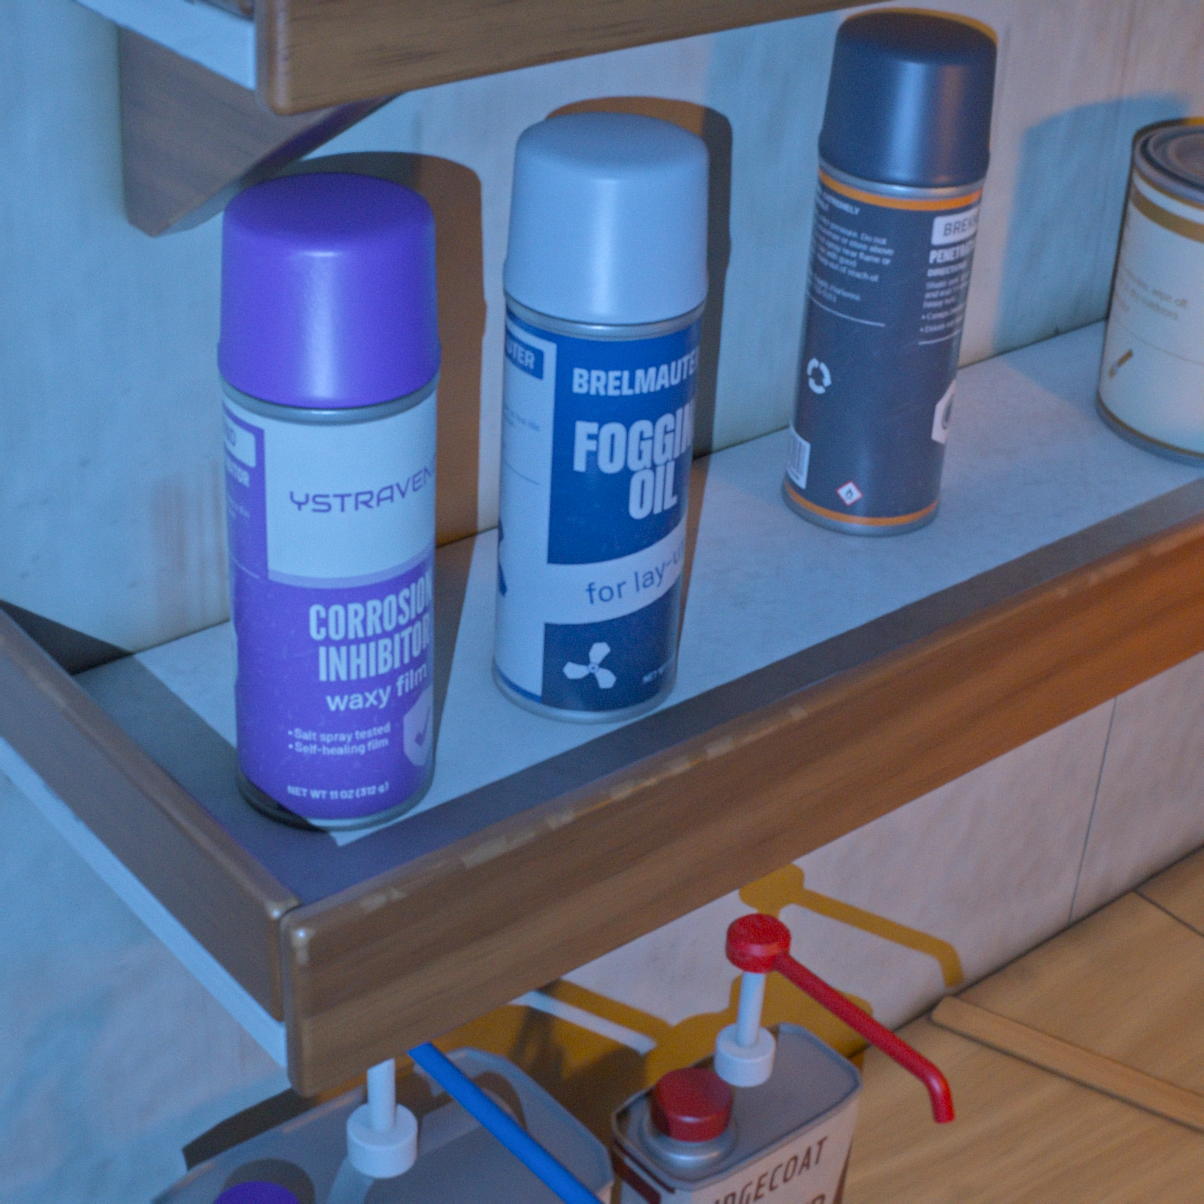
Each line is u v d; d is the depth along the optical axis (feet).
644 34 1.733
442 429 2.749
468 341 2.713
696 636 2.666
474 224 2.637
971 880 4.109
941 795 3.902
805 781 2.332
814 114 2.935
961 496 3.012
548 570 2.404
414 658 2.247
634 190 2.176
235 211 2.029
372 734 2.250
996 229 3.301
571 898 2.158
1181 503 3.030
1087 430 3.213
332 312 2.001
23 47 2.148
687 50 2.736
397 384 2.062
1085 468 3.106
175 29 1.630
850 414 2.817
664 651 2.502
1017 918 4.298
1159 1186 3.813
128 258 2.341
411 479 2.135
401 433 2.097
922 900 4.022
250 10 1.542
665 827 2.207
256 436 2.083
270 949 1.984
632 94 2.709
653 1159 3.104
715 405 3.060
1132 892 4.550
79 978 2.747
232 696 2.504
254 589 2.176
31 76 2.169
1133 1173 3.840
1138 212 3.072
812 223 2.786
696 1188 3.056
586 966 3.434
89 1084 2.839
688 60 2.744
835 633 2.688
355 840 2.287
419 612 2.228
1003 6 3.090
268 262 1.988
